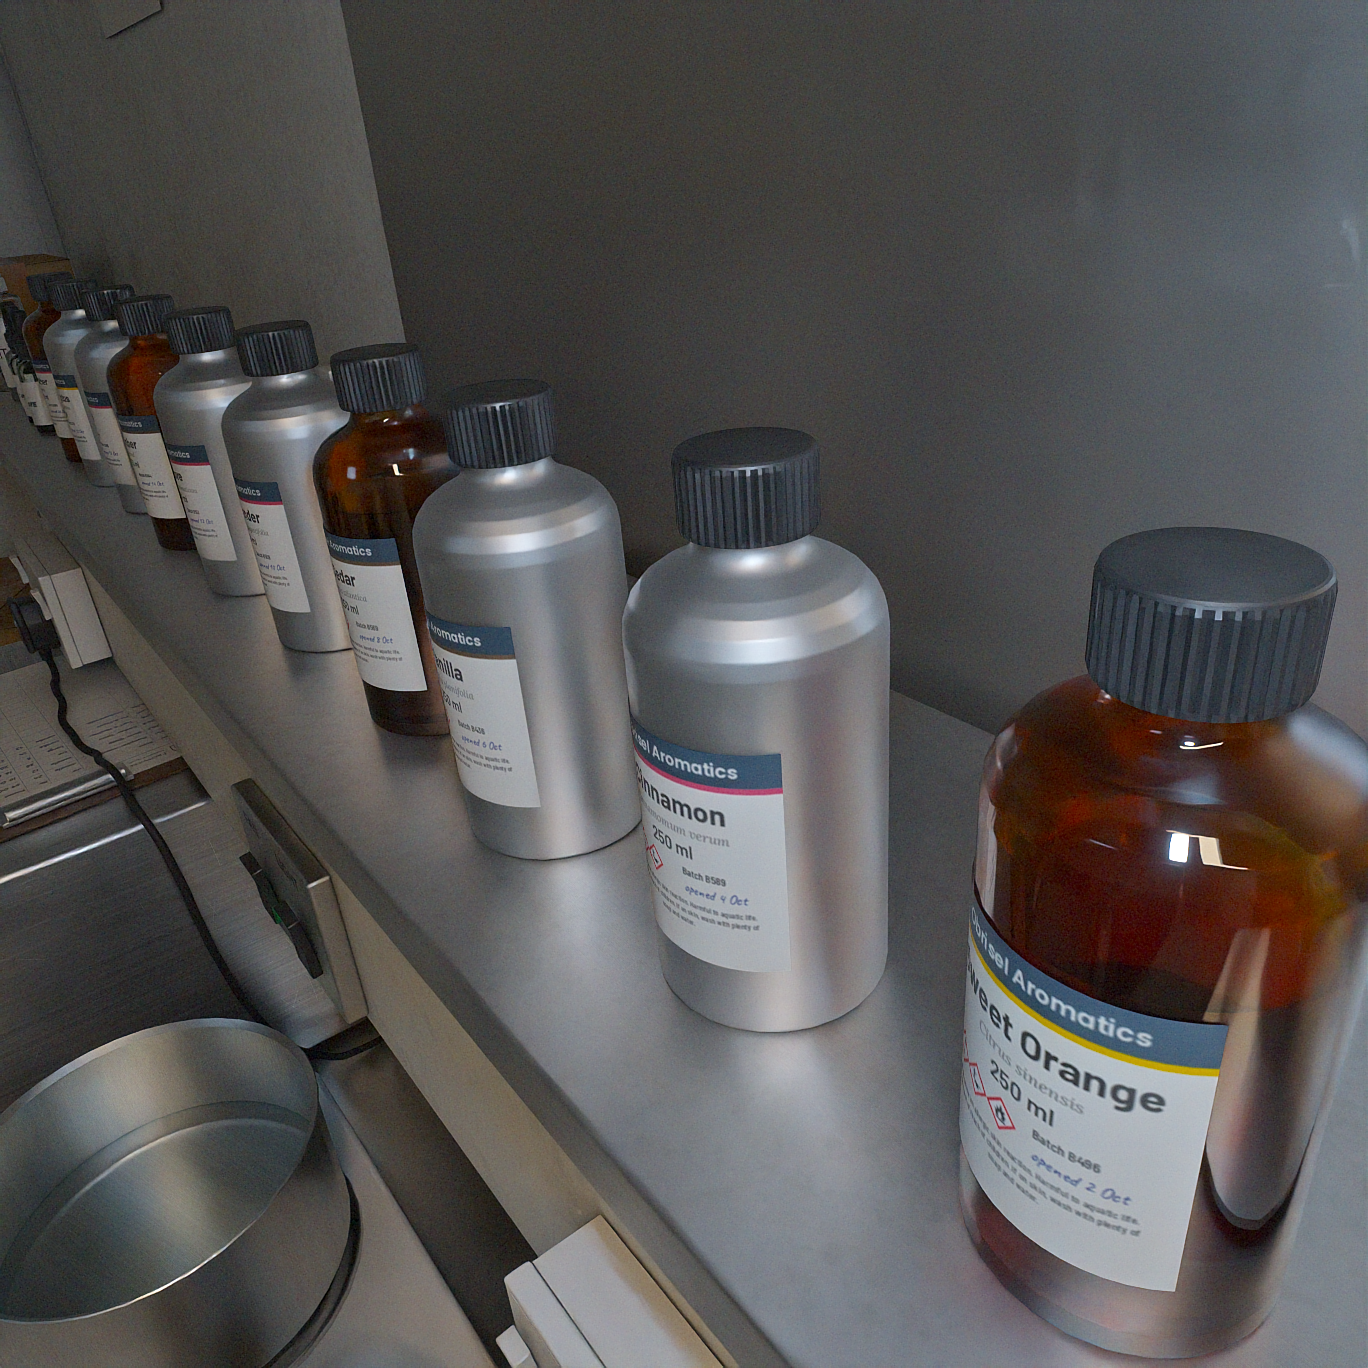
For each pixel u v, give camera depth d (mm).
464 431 298
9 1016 751
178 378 534
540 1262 320
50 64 1276
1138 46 285
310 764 412
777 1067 262
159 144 1032
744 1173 236
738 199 424
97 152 1237
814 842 246
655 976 294
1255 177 273
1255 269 280
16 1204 664
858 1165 236
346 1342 633
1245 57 266
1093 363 326
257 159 838
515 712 319
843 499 434
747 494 222
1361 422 273
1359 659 293
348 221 739
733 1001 269
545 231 542
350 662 492
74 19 1124
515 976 298
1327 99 255
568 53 479
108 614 888
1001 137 325
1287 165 266
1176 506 320
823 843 247
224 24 798
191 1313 564
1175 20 276
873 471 415
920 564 412
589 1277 315
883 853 267
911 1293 210
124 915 777
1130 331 313
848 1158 238
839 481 432
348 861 362
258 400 461
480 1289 722
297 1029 897
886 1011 275
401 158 640
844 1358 200
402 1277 666
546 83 500
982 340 355
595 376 550
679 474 229
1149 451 321
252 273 940
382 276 725
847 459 425
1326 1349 194
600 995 289
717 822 244
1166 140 287
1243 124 271
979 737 389
